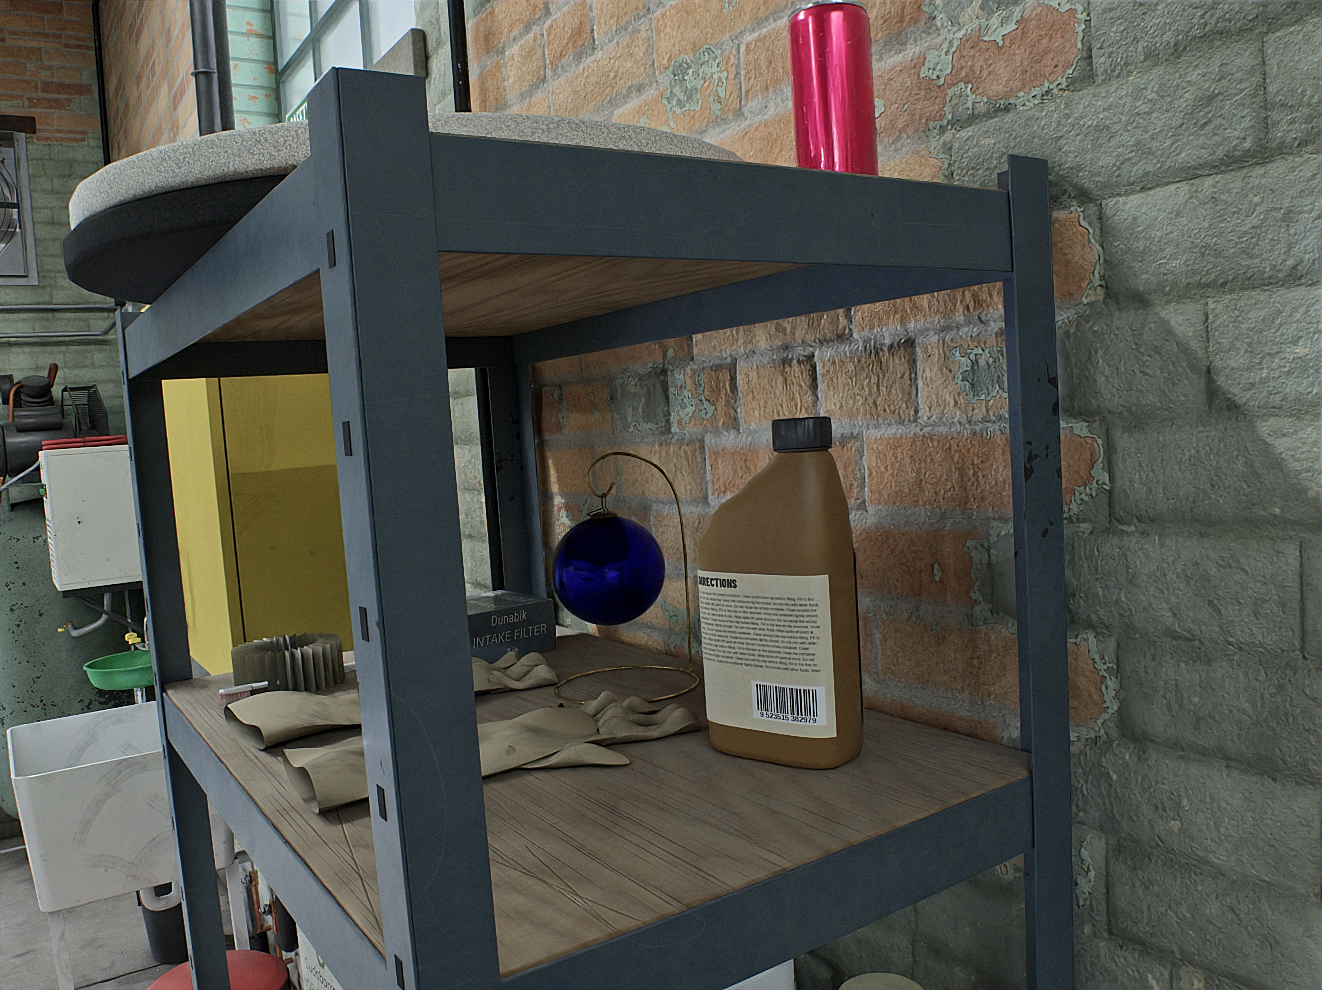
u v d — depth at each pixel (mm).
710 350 960
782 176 520
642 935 486
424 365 417
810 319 844
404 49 1444
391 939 442
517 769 722
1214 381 573
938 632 765
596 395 1140
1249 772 582
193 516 1606
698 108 939
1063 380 655
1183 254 581
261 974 2244
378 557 409
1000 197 613
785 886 535
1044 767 649
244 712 843
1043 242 633
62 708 3718
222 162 552
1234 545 575
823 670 666
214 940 1091
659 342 1028
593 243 461
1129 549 628
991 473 711
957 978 780
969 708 751
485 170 431
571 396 1187
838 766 677
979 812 619
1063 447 662
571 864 559
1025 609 680
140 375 1035
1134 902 647
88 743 2868
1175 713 614
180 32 2857
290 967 2863
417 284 414
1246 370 557
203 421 1457
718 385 954
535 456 1248
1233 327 561
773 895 530
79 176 4346
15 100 4198
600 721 779
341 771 662
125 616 3690
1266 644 563
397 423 411
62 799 2361
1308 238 524
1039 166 629
